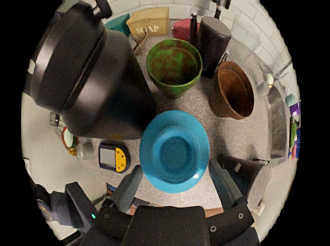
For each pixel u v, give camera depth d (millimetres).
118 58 61
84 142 247
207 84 221
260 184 53
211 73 209
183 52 170
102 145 212
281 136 164
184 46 160
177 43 160
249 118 189
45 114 228
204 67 192
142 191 203
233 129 195
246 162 97
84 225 129
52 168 267
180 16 256
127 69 71
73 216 105
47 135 254
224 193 59
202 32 121
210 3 143
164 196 195
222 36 96
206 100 216
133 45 276
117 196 69
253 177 62
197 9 197
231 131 195
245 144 182
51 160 273
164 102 228
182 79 227
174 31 234
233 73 148
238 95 164
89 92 52
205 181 188
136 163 215
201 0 148
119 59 62
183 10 222
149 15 196
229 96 198
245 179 75
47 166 209
